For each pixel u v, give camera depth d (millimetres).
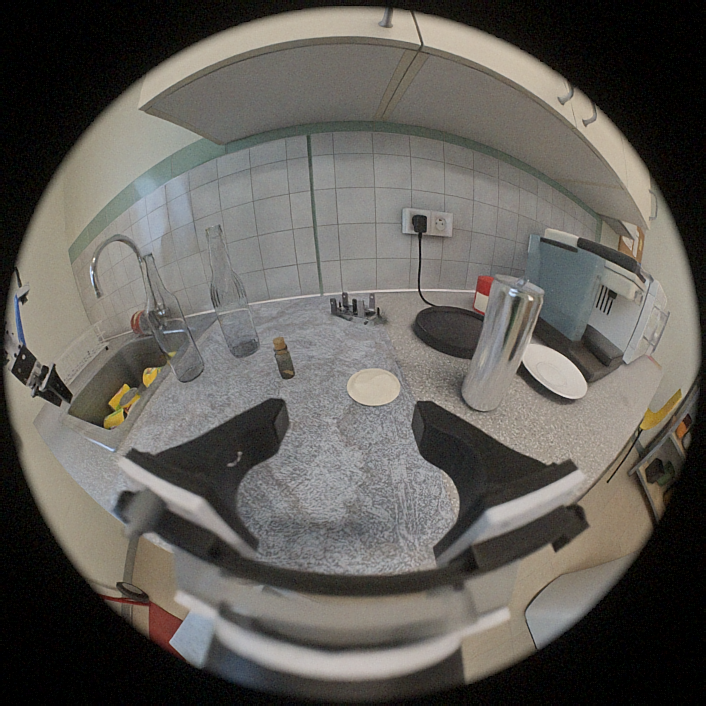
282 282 548
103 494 90
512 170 341
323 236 485
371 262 536
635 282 103
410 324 414
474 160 345
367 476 170
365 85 150
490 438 68
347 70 106
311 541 120
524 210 418
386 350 336
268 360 329
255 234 458
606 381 210
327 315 461
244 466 77
